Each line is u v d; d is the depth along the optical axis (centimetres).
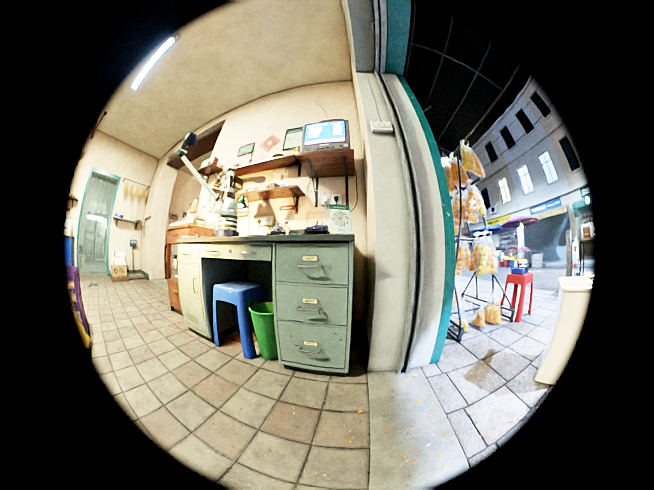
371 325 76.4
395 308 71.0
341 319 65.8
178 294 100.7
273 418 33.6
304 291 69.0
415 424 26.1
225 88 117.8
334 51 88.0
